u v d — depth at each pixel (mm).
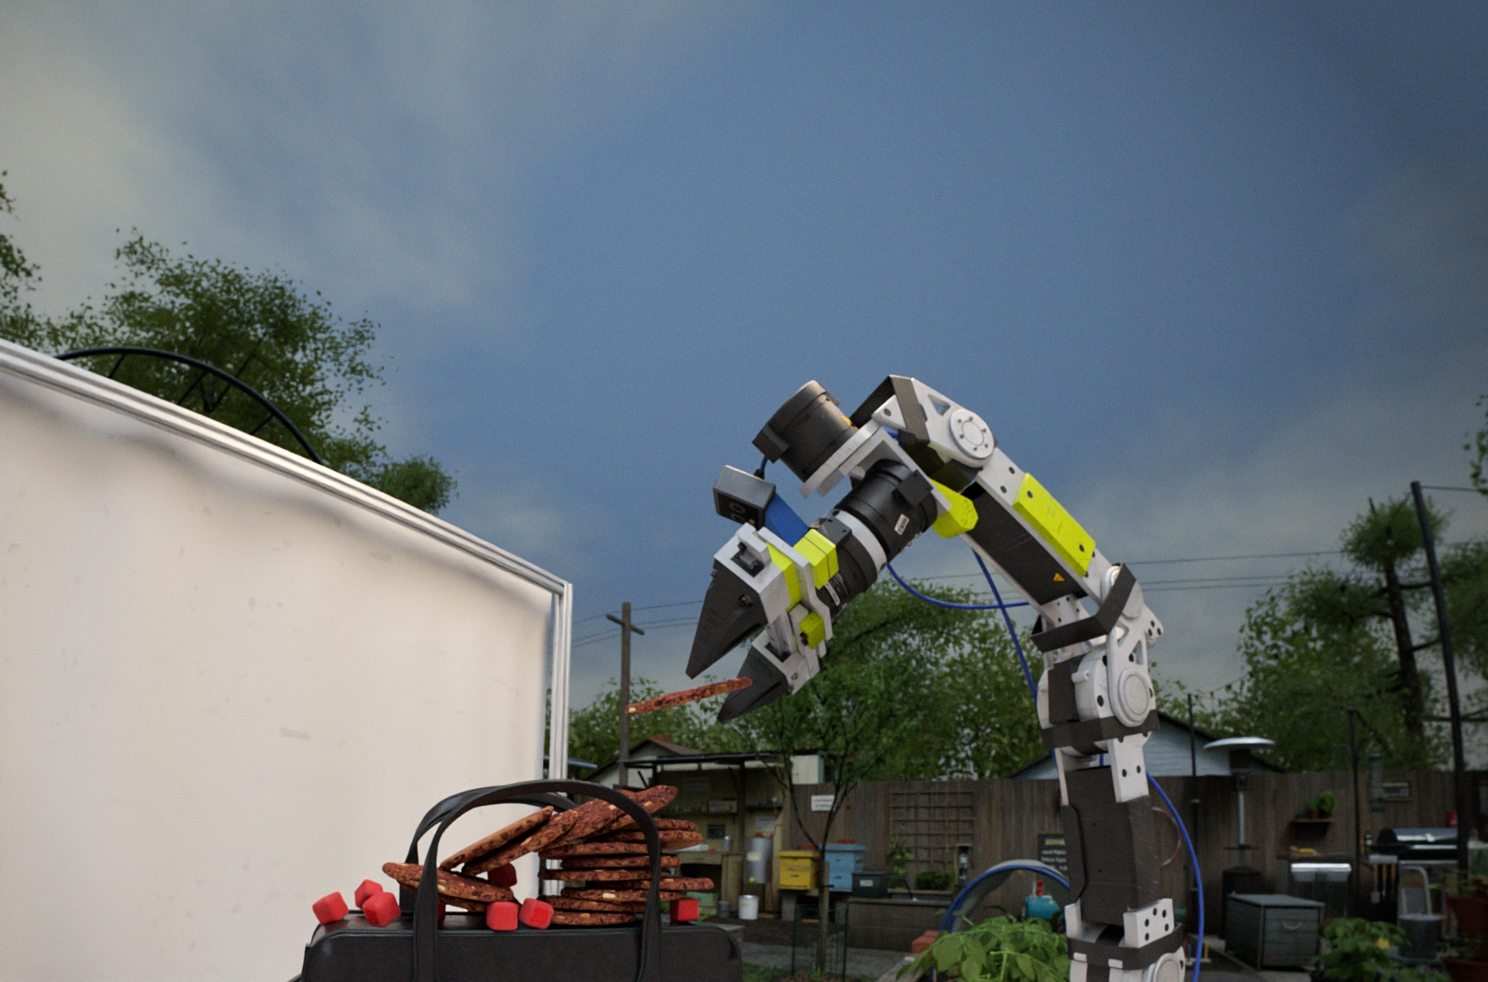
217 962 605
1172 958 415
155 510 537
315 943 384
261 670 647
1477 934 1216
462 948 412
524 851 437
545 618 1034
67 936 481
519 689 983
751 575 381
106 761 508
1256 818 5499
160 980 546
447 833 851
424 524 774
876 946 5996
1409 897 3951
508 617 958
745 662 508
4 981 439
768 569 376
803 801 9071
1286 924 3671
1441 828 3841
